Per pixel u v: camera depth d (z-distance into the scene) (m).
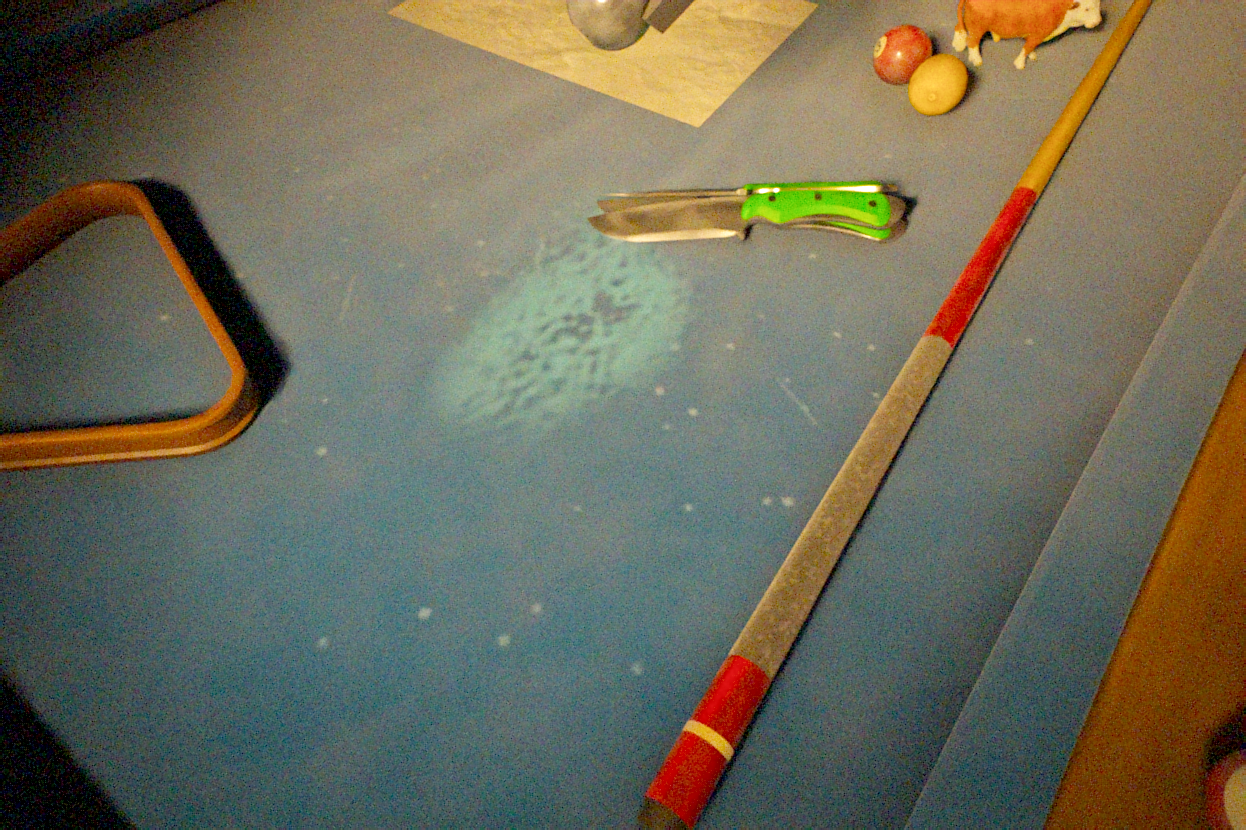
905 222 0.698
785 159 0.754
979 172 0.742
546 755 0.428
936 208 0.710
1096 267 0.663
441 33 0.890
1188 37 0.884
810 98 0.817
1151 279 0.655
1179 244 0.681
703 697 0.429
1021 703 0.405
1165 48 0.871
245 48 0.867
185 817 0.410
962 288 0.616
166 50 0.861
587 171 0.741
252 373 0.589
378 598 0.482
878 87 0.829
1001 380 0.589
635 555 0.500
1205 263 0.606
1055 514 0.520
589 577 0.491
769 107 0.807
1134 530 0.466
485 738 0.433
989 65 0.854
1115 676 0.414
